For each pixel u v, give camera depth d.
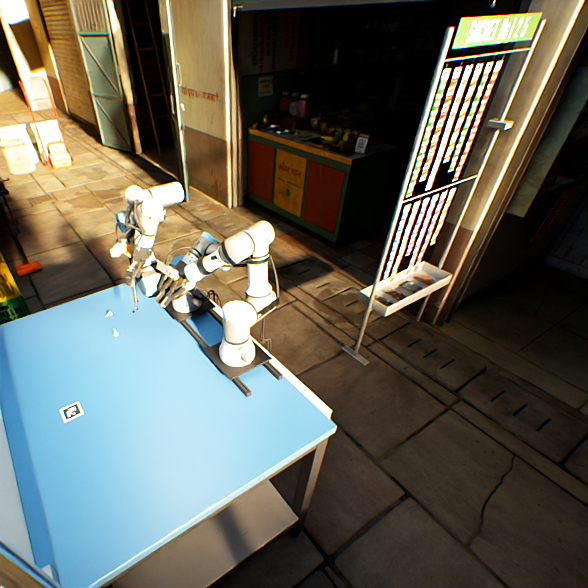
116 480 0.988
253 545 1.433
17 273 3.520
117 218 1.335
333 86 4.360
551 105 1.813
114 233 4.109
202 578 1.354
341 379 2.377
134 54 5.854
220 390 1.213
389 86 4.820
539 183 2.089
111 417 1.145
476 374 2.376
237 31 3.412
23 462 1.037
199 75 3.988
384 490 1.820
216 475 0.989
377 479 1.864
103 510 0.928
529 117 1.834
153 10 6.227
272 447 1.047
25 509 0.937
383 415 2.157
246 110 3.943
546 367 2.394
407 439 2.036
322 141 3.404
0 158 6.563
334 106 4.486
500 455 1.942
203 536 1.463
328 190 3.400
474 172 2.110
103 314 1.547
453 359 2.481
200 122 4.331
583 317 2.759
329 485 1.849
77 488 0.974
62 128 8.244
